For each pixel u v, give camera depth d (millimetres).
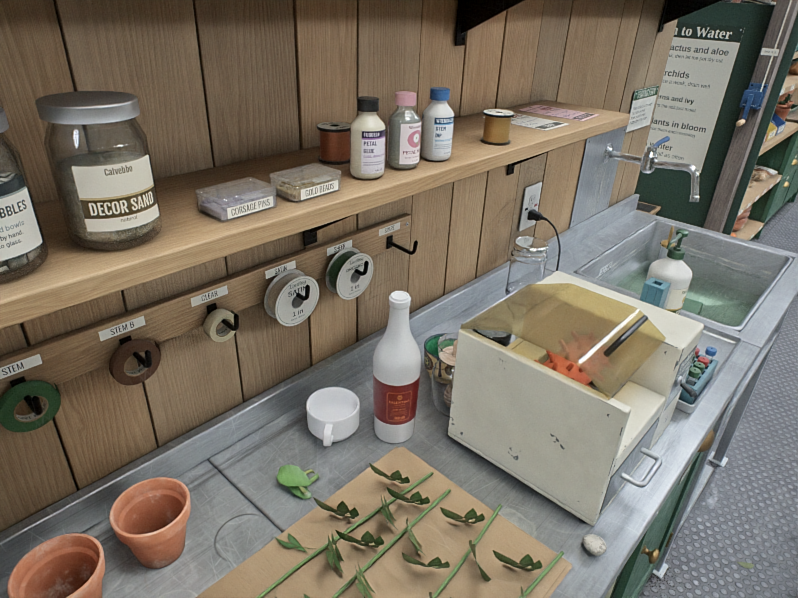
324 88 879
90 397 773
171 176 739
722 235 1942
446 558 799
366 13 888
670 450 1011
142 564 768
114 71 650
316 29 830
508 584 768
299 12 799
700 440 1039
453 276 1369
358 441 1000
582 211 1806
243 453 964
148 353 712
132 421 837
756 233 4302
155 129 709
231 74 759
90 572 717
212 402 941
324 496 890
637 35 1651
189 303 816
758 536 1914
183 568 772
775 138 3451
